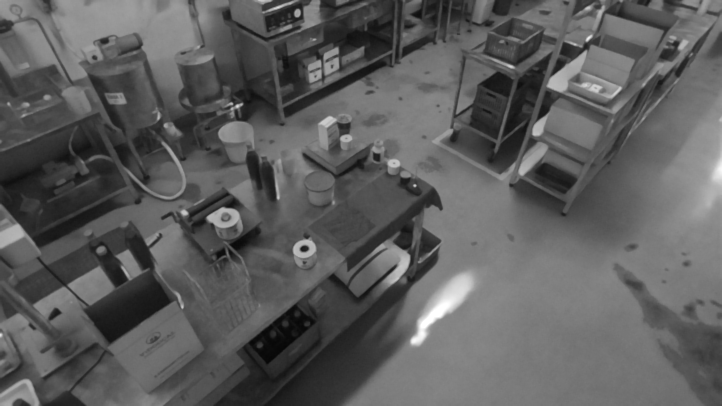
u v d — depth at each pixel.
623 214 3.421
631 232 3.290
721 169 3.816
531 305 2.838
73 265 3.019
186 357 1.627
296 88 4.279
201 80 3.494
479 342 2.653
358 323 2.734
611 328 2.727
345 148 2.415
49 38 2.978
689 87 4.786
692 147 4.032
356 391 2.439
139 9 3.398
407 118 4.315
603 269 3.046
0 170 3.255
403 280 2.965
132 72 3.044
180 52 3.518
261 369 2.303
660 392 2.452
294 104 4.470
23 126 2.737
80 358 1.663
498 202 3.501
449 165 3.817
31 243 1.351
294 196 2.293
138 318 1.566
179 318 1.488
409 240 3.160
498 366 2.548
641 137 4.133
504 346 2.636
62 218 3.067
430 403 2.397
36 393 1.381
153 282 1.534
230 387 2.223
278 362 2.212
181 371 1.632
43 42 3.052
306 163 2.482
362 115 4.343
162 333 1.463
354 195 2.302
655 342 2.664
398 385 2.464
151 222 3.312
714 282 2.979
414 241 2.667
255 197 2.285
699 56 5.300
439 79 4.853
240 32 3.791
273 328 2.342
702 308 2.835
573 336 2.687
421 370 2.527
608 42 2.968
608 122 2.780
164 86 3.863
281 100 4.029
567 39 3.682
